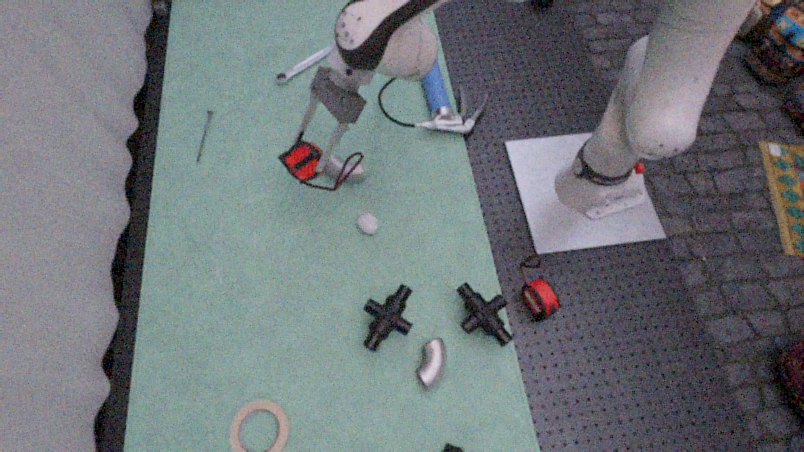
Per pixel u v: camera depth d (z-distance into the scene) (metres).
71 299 0.803
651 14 2.605
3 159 0.713
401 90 1.215
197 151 1.119
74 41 0.933
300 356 0.914
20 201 0.746
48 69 0.841
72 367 0.804
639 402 0.889
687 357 0.929
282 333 0.933
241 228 1.032
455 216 1.056
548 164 1.109
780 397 1.720
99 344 0.889
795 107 2.238
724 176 2.142
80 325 0.830
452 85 1.227
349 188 1.083
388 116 1.110
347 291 0.974
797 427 1.677
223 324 0.938
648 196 1.075
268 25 1.309
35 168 0.772
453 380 0.899
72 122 0.901
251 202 1.061
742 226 2.032
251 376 0.895
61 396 0.758
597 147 0.896
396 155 1.126
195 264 0.993
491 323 0.860
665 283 0.996
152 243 1.012
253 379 0.893
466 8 1.357
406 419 0.867
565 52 1.288
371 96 1.204
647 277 1.002
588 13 2.599
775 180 2.130
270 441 0.846
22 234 0.738
